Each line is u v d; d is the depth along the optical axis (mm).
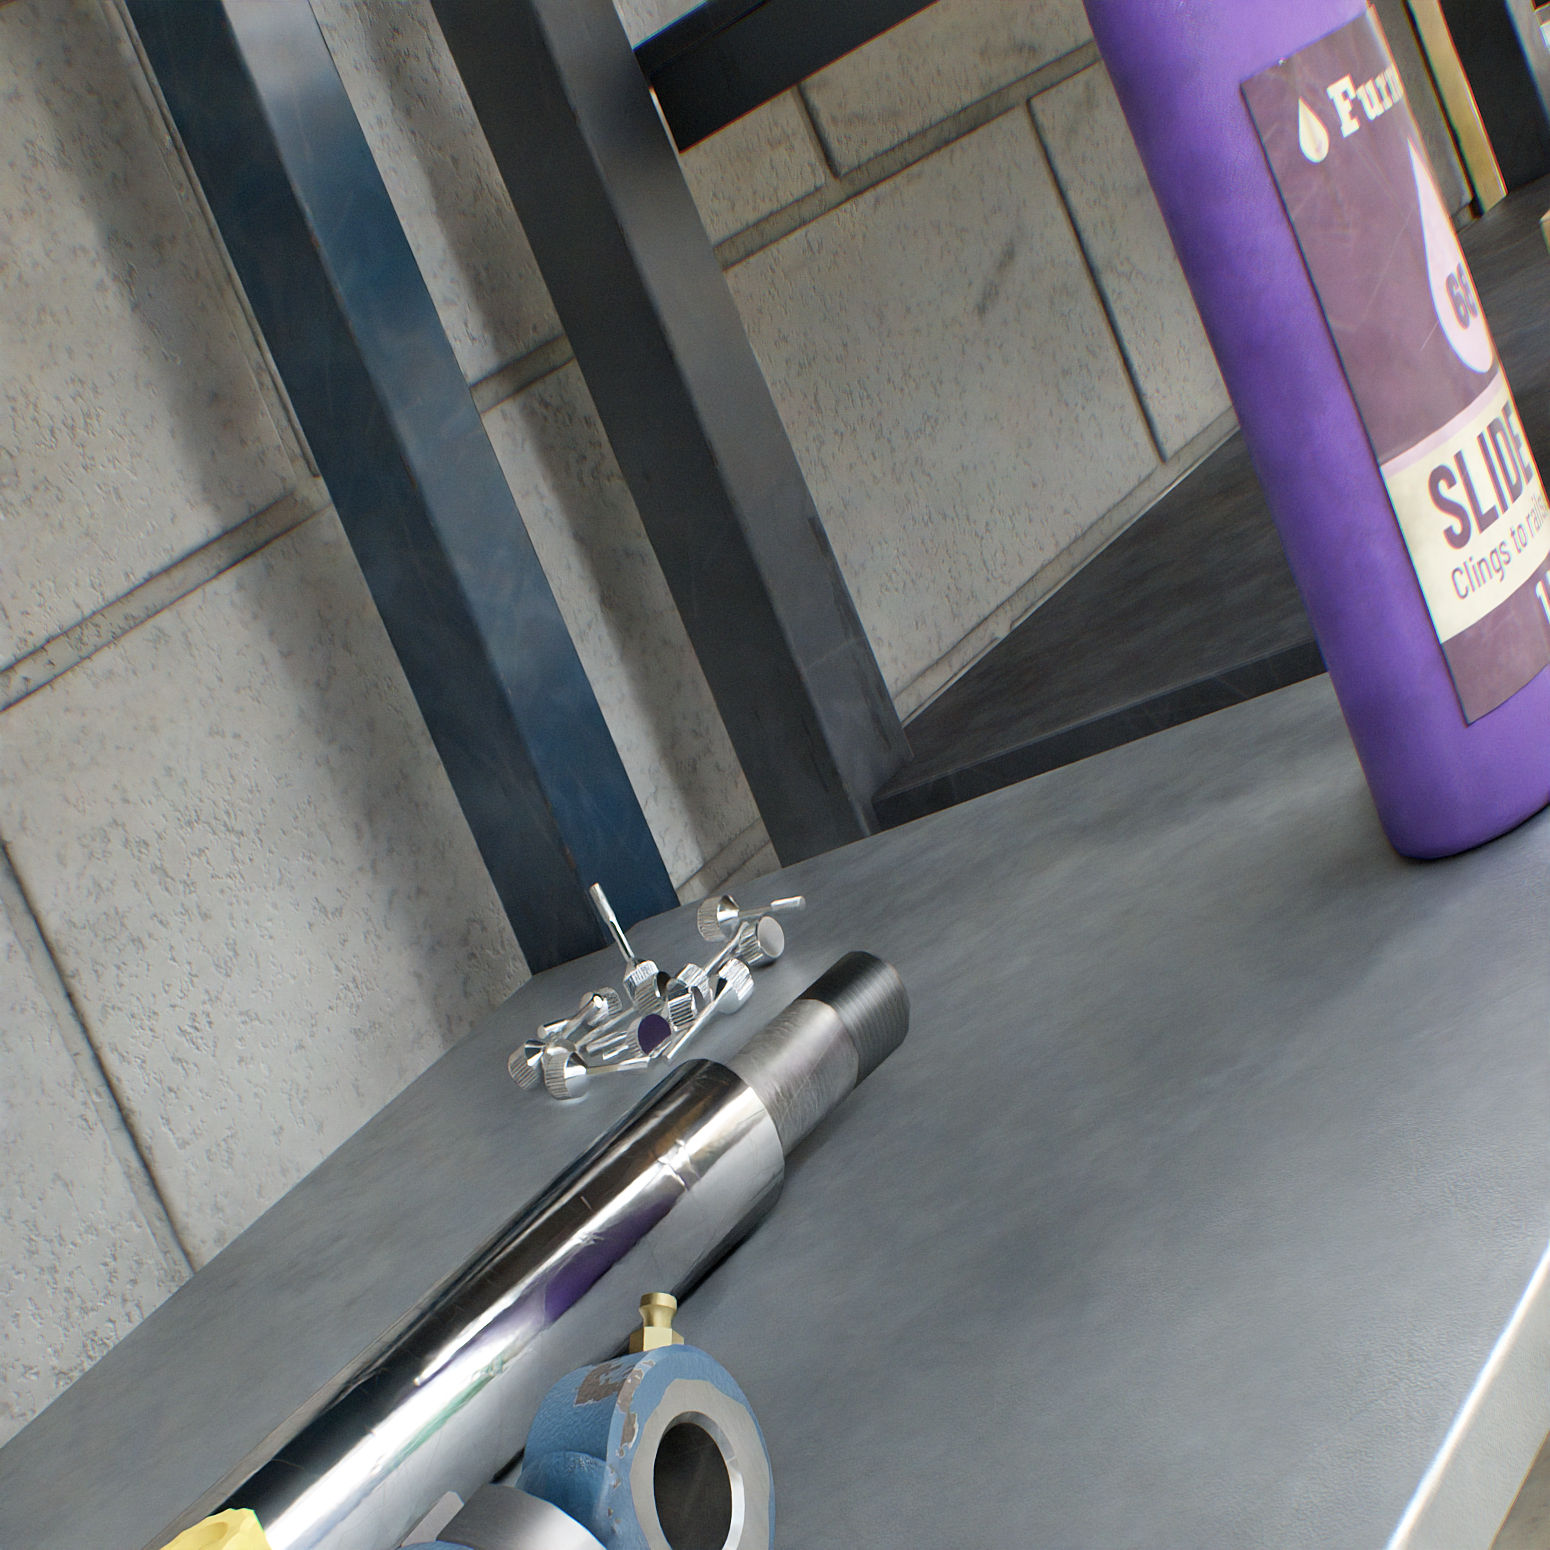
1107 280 1502
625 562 1170
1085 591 1289
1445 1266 443
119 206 987
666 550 1117
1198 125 570
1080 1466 450
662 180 1083
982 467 1381
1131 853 756
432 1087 955
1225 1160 531
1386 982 569
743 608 1108
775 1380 553
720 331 1097
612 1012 882
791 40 1042
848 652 1129
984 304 1405
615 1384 441
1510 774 603
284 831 1009
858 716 1128
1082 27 1526
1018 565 1392
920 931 799
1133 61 574
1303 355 580
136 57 1007
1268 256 575
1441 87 1887
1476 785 602
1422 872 617
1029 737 1072
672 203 1086
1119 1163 559
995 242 1422
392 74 1105
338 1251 824
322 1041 1009
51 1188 911
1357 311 578
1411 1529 383
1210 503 1329
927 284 1369
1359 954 592
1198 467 1445
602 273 1076
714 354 1092
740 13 1050
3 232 945
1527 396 1170
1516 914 564
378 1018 1031
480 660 984
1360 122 578
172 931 964
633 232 1065
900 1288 561
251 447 1021
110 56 992
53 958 928
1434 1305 434
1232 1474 421
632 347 1084
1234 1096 558
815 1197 639
